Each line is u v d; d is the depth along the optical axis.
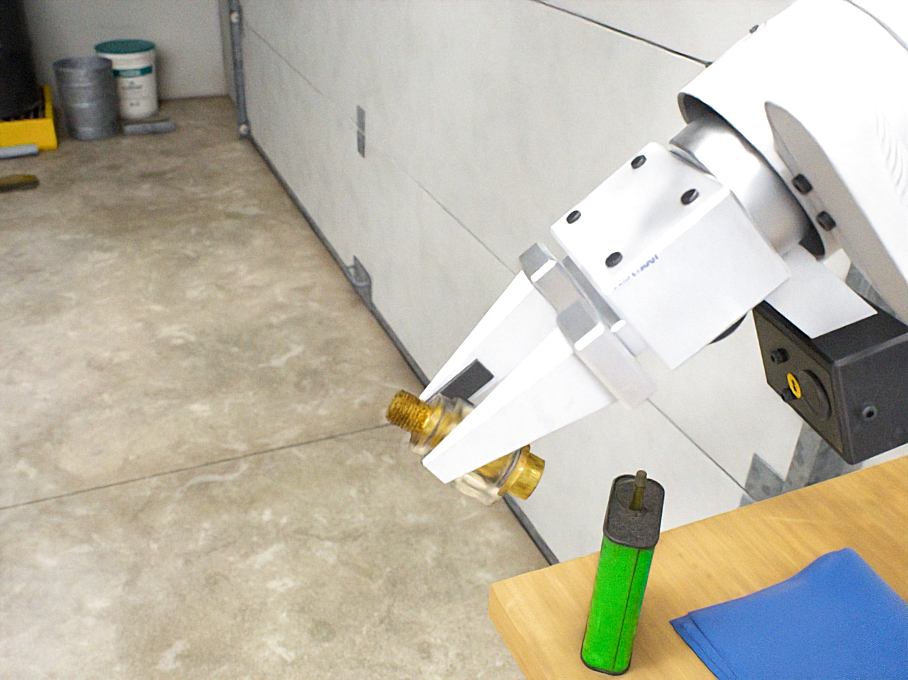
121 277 3.035
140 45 4.560
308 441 2.278
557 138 1.560
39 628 1.718
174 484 2.110
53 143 4.152
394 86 2.290
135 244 3.272
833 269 1.019
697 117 0.288
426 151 2.161
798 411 0.340
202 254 3.217
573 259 0.294
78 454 2.192
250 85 4.101
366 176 2.657
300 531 1.989
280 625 1.754
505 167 1.773
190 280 3.034
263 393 2.457
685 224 0.259
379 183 2.551
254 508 2.048
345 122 2.762
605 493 1.627
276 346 2.677
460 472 0.297
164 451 2.217
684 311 0.270
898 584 0.690
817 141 0.210
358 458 2.224
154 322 2.775
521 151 1.696
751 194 0.265
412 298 2.458
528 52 1.600
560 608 0.658
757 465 1.205
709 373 1.274
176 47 4.832
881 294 0.261
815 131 0.209
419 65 2.103
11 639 1.692
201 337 2.707
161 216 3.508
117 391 2.438
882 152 0.212
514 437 0.287
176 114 4.718
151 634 1.720
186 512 2.027
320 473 2.168
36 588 1.807
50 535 1.943
